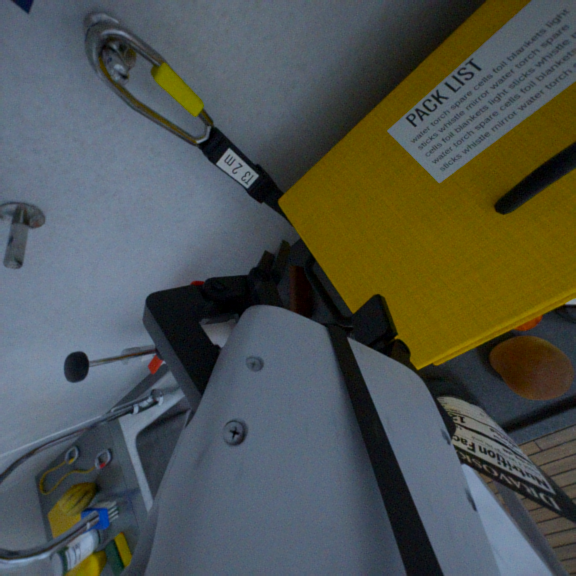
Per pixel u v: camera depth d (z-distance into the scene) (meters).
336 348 0.084
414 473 0.062
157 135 0.206
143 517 0.712
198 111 0.178
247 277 0.106
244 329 0.072
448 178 0.186
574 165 0.129
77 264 0.268
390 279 0.201
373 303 0.160
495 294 0.169
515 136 0.169
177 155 0.229
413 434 0.073
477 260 0.175
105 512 0.740
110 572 0.769
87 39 0.125
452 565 0.051
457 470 0.075
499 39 0.176
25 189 0.186
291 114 0.261
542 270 0.159
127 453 0.763
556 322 0.342
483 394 0.374
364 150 0.216
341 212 0.223
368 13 0.218
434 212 0.189
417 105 0.198
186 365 0.068
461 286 0.178
